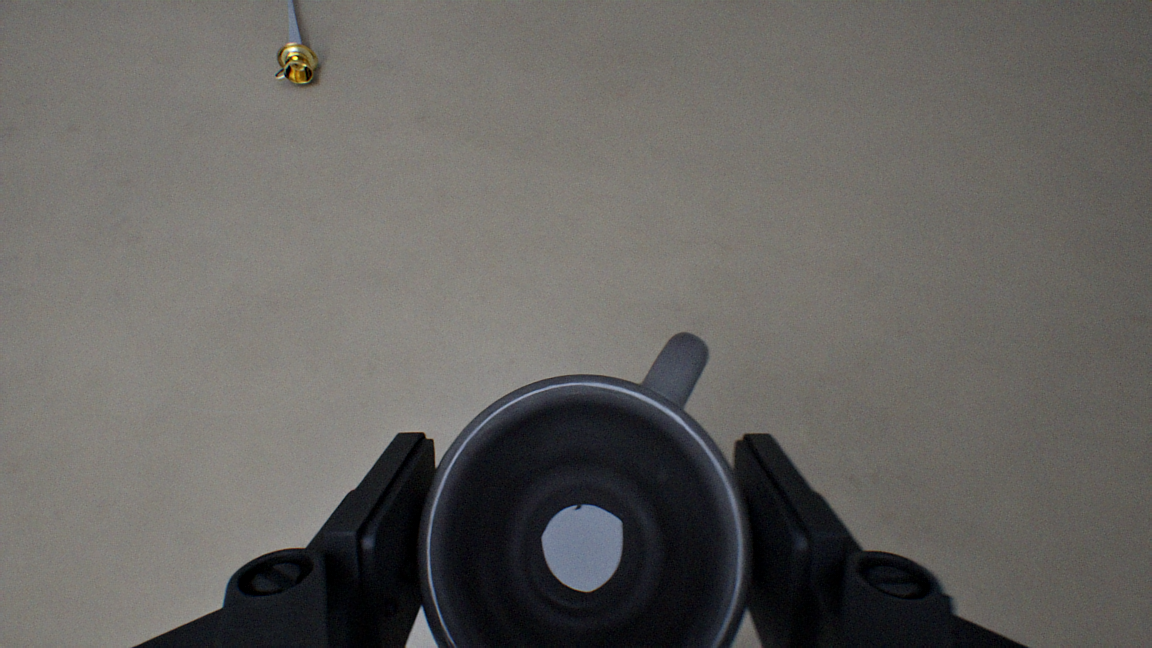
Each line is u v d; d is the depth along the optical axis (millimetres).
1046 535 283
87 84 363
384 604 97
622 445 140
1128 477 295
